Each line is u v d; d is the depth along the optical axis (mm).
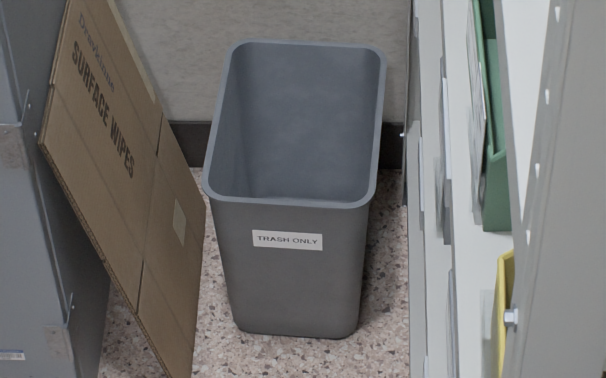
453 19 1235
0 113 1611
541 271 567
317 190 2311
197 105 2288
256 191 2312
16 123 1622
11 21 1571
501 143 1136
